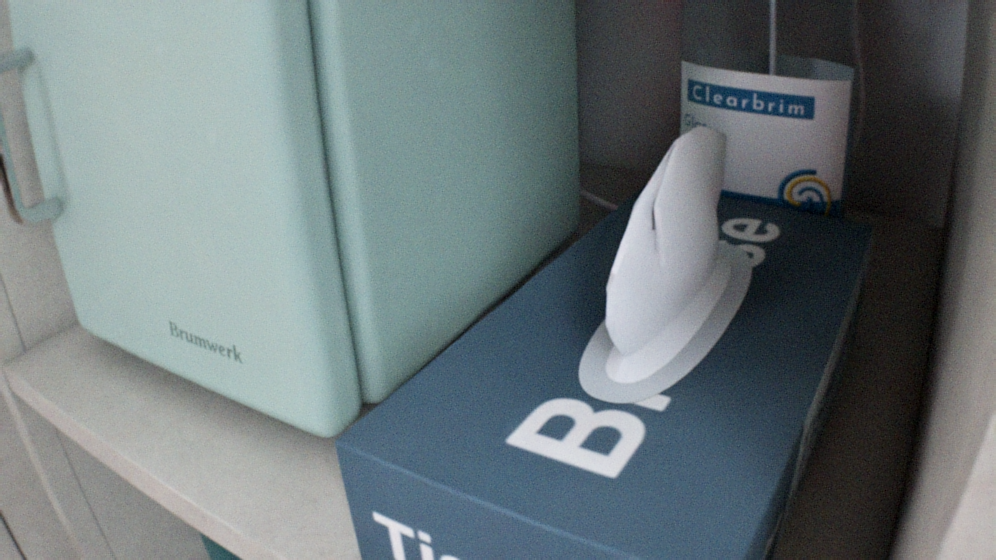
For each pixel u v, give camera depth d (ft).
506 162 1.216
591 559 0.580
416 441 0.699
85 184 1.034
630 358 0.769
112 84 0.902
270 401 0.988
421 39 0.966
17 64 0.977
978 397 0.398
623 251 0.729
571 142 1.411
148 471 0.966
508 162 1.221
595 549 0.573
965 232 0.791
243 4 0.733
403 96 0.958
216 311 0.969
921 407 0.961
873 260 1.402
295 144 0.811
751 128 1.131
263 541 0.853
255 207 0.843
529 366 0.799
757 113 1.116
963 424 0.438
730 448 0.659
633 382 0.760
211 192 0.875
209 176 0.865
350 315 0.986
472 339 0.853
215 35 0.768
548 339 0.844
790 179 1.136
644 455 0.662
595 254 1.024
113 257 1.067
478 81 1.102
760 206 1.143
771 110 1.103
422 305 1.084
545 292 0.939
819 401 0.771
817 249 1.001
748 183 1.170
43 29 0.950
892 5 1.454
